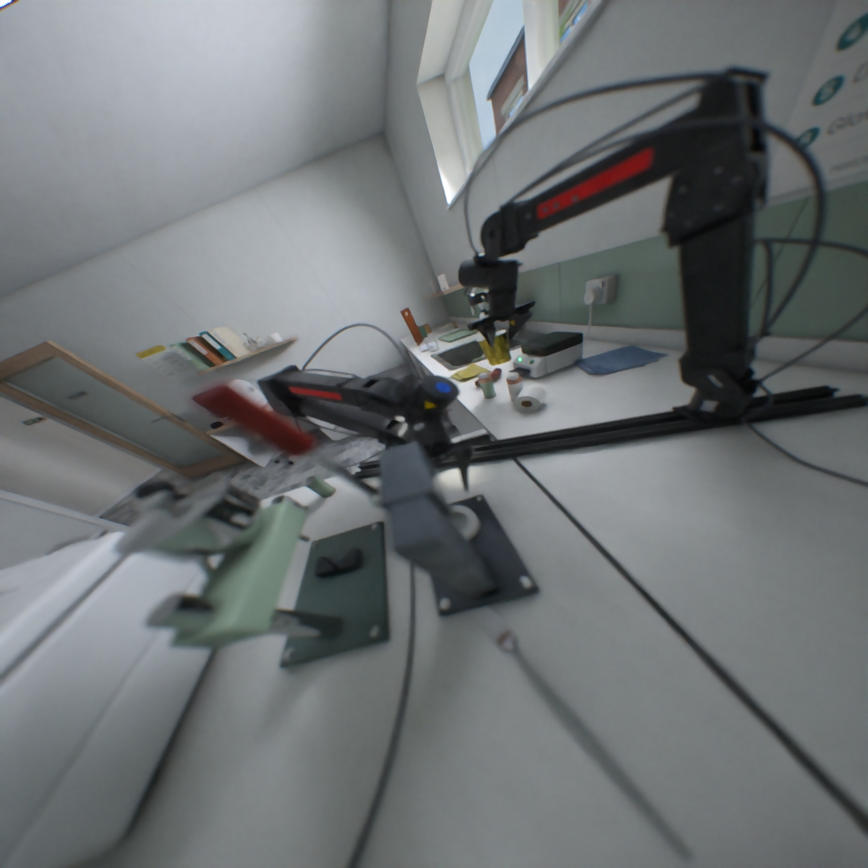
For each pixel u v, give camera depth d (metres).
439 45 0.908
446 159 1.205
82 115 0.917
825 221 0.360
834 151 0.327
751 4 0.328
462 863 0.164
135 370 2.319
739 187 0.216
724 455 0.349
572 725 0.197
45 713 0.212
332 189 1.724
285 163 1.545
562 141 0.633
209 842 0.205
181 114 1.040
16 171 1.021
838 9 0.283
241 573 0.229
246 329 2.236
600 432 0.463
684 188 0.234
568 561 0.298
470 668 0.245
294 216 1.785
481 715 0.216
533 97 0.635
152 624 0.170
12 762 0.191
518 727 0.205
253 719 0.265
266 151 1.397
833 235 0.360
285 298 2.122
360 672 0.270
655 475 0.357
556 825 0.165
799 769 0.156
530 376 0.766
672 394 0.493
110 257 1.773
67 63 0.771
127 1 0.695
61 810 0.198
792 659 0.190
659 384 0.534
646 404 0.493
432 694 0.238
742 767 0.162
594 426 0.466
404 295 2.259
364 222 1.870
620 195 0.275
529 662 0.235
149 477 3.775
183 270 1.887
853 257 0.355
